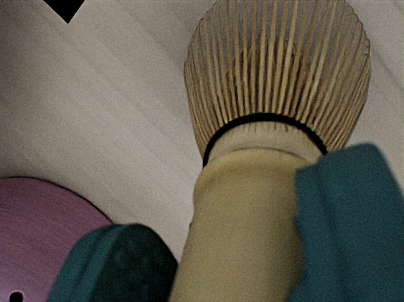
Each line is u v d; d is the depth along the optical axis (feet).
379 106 0.445
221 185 0.230
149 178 0.594
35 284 0.518
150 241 0.228
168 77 0.495
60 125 0.585
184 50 0.471
